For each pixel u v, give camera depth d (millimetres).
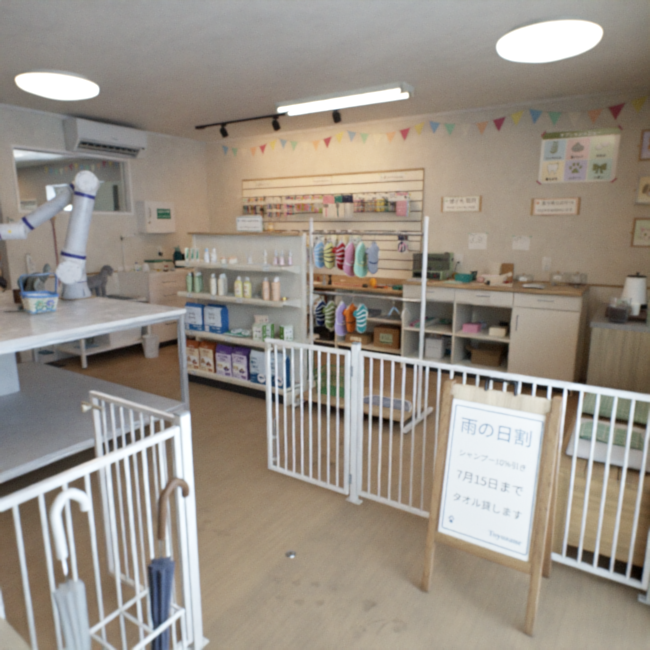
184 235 6293
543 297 3981
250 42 2927
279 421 3485
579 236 4272
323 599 1826
